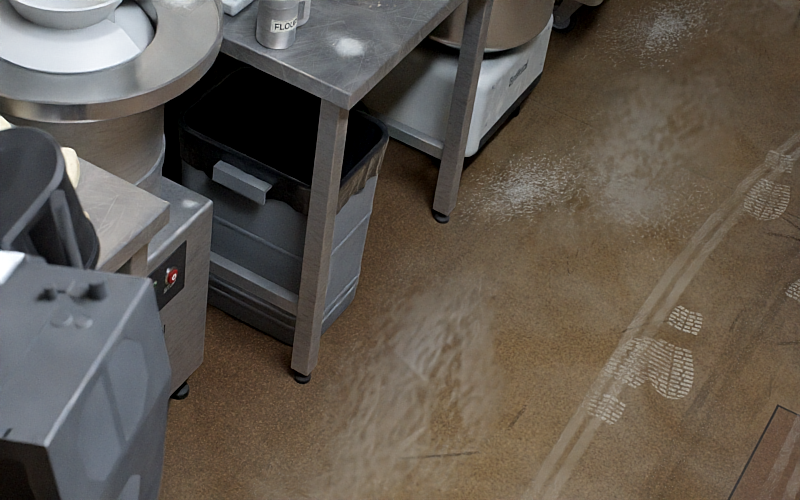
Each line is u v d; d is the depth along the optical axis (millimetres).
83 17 2521
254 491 3088
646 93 4231
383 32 2972
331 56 2895
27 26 2542
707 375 3485
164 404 1431
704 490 3241
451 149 3604
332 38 2937
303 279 3141
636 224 3829
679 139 4101
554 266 3680
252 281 3231
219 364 3319
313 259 3098
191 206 2937
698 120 4173
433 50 3707
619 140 4065
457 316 3517
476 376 3391
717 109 4220
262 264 3286
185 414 3208
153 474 1472
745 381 3487
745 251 3809
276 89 3364
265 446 3174
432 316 3507
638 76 4284
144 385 1370
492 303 3562
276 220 3195
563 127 4074
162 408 1428
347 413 3267
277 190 3140
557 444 3280
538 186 3886
